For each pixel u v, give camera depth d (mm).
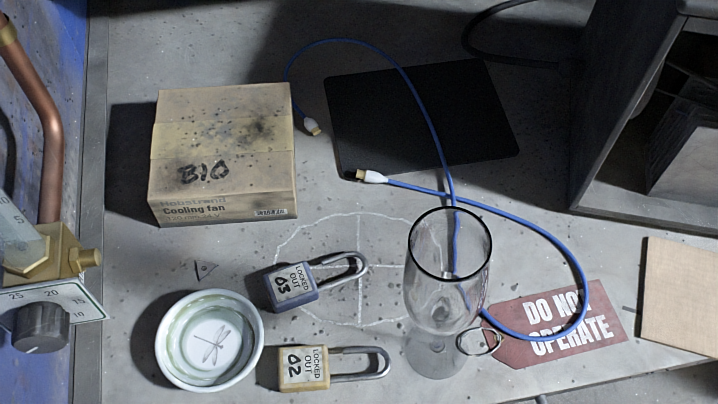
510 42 786
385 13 812
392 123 709
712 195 624
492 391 555
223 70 755
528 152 696
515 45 784
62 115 639
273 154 622
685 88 597
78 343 561
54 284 371
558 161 690
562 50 781
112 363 563
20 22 561
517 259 625
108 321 585
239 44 778
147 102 727
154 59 763
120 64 757
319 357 550
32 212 523
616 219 652
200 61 762
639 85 484
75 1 747
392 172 674
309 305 596
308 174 676
